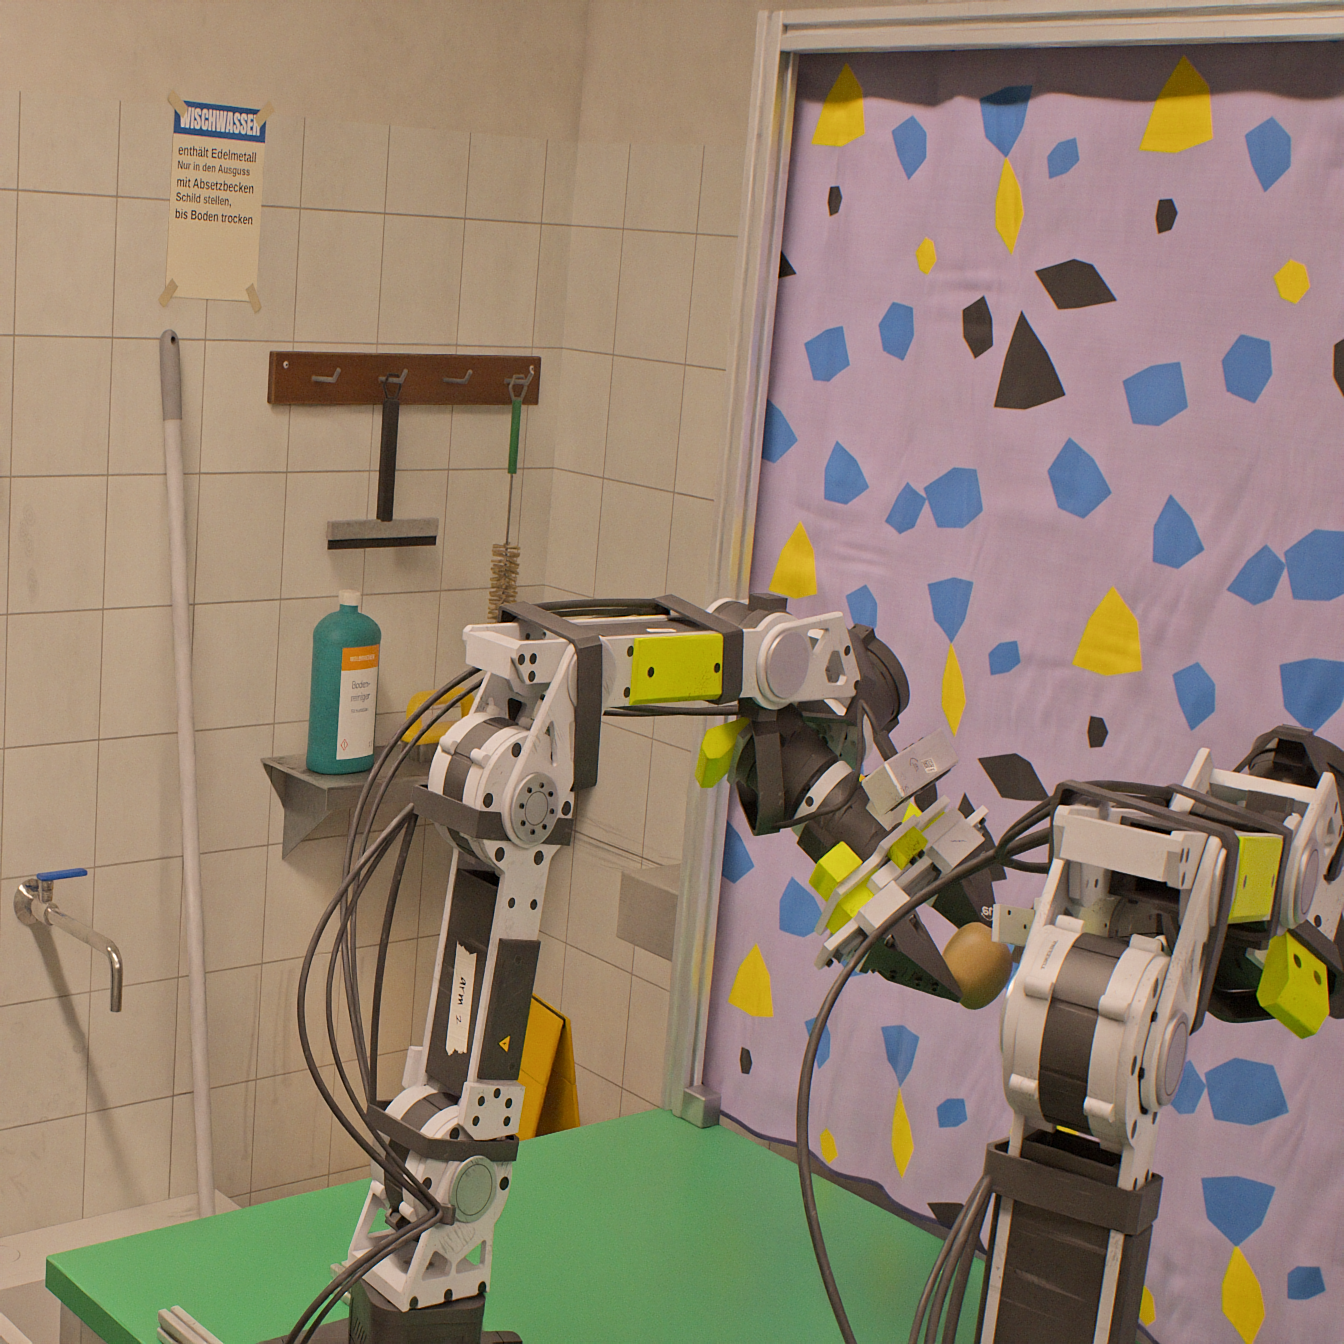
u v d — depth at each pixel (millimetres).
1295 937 1307
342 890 1511
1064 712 1848
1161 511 1755
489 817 1485
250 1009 3243
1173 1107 1792
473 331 3221
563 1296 1828
